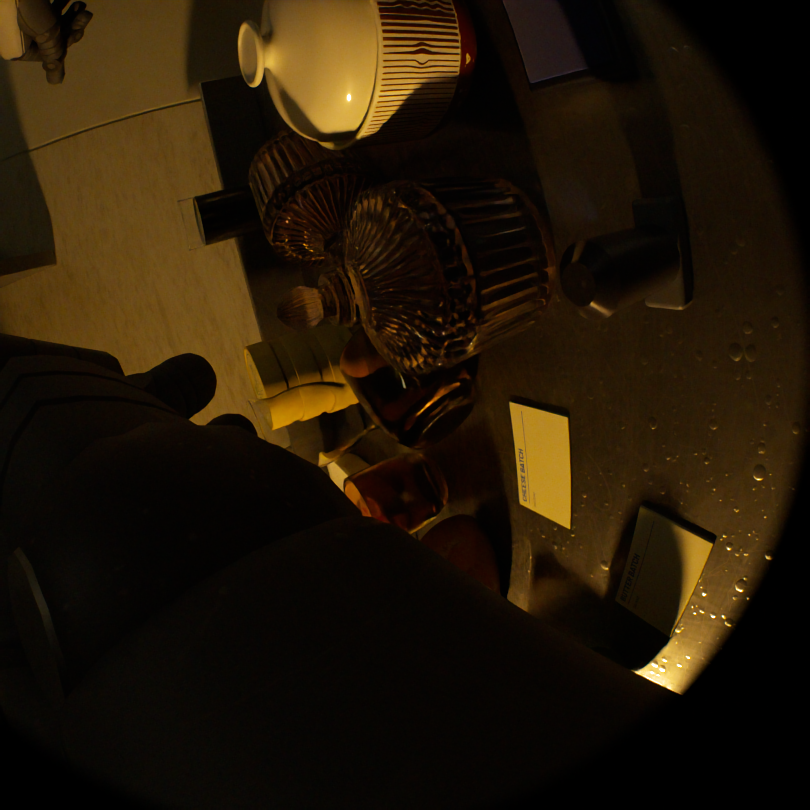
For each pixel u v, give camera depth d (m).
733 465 0.124
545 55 0.143
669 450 0.162
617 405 0.193
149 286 0.628
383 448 0.545
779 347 0.095
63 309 0.586
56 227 0.563
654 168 0.132
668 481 0.164
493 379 0.295
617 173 0.151
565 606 0.262
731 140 0.090
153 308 0.635
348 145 0.212
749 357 0.111
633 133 0.134
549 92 0.161
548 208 0.200
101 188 0.578
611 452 0.203
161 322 0.642
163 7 0.547
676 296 0.132
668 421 0.161
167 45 0.567
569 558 0.252
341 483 0.670
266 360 0.493
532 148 0.194
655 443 0.171
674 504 0.161
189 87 0.595
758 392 0.108
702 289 0.128
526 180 0.207
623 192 0.152
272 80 0.205
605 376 0.197
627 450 0.191
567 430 0.232
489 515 0.347
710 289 0.124
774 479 0.100
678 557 0.156
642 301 0.162
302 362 0.499
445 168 0.268
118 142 0.574
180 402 0.126
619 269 0.108
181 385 0.127
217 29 0.589
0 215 0.524
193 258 0.645
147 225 0.613
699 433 0.143
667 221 0.125
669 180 0.127
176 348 0.655
